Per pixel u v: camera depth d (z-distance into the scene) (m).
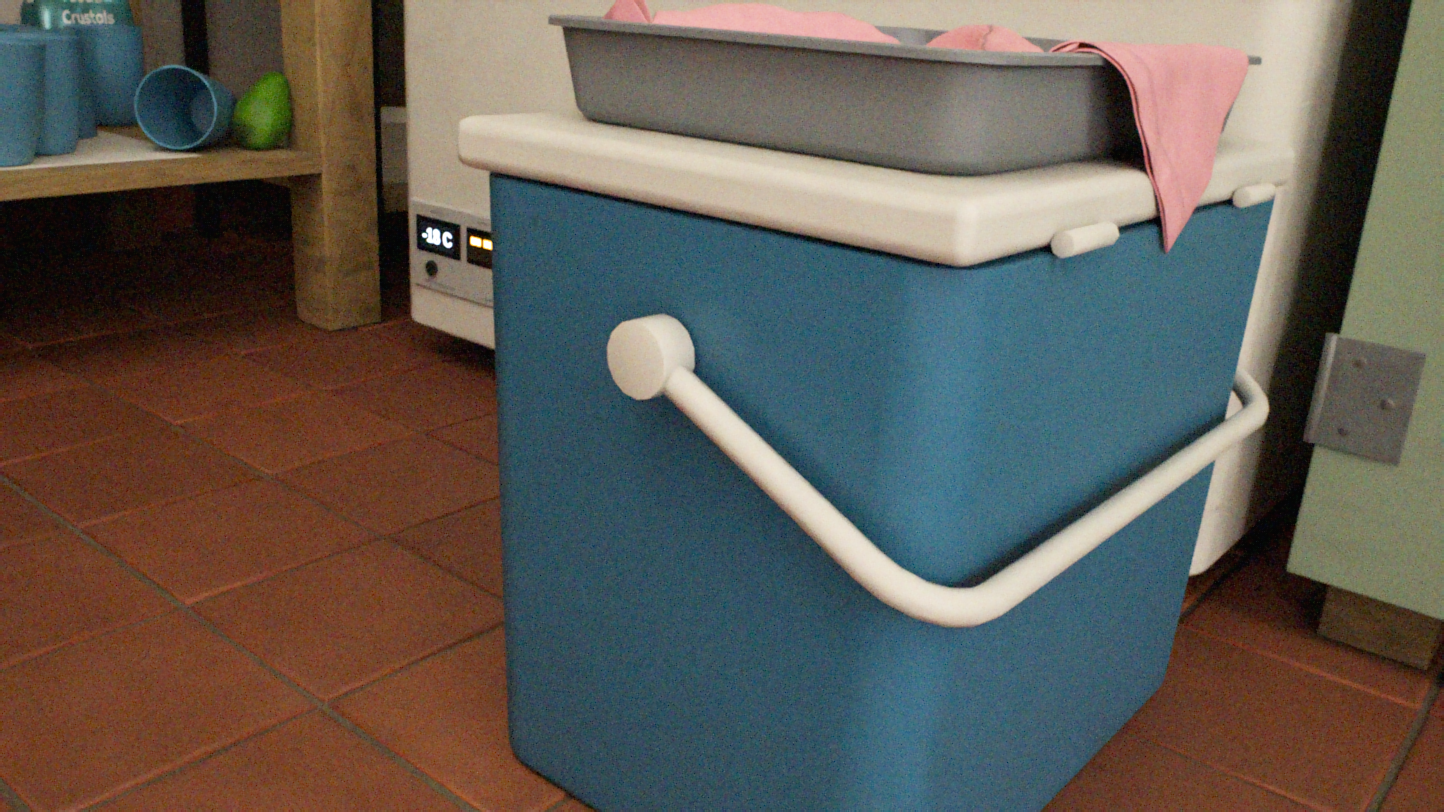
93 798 0.585
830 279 0.428
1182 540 0.679
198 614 0.763
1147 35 0.725
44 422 1.054
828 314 0.432
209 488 0.943
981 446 0.436
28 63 1.094
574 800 0.607
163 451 1.008
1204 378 0.626
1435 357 0.697
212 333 1.339
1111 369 0.516
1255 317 0.743
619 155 0.478
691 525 0.503
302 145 1.323
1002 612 0.441
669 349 0.466
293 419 1.098
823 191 0.419
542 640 0.590
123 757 0.617
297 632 0.746
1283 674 0.765
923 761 0.478
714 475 0.488
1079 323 0.474
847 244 0.430
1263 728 0.705
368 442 1.055
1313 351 0.885
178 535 0.862
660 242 0.477
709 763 0.532
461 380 1.233
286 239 1.824
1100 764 0.662
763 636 0.491
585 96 0.534
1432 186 0.679
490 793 0.609
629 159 0.474
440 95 1.163
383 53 2.033
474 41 1.115
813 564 0.465
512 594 0.598
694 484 0.497
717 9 0.620
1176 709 0.719
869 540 0.435
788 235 0.439
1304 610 0.852
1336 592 0.802
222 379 1.192
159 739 0.633
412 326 1.410
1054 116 0.462
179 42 1.764
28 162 1.135
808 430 0.451
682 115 0.501
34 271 1.557
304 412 1.117
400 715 0.668
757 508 0.477
